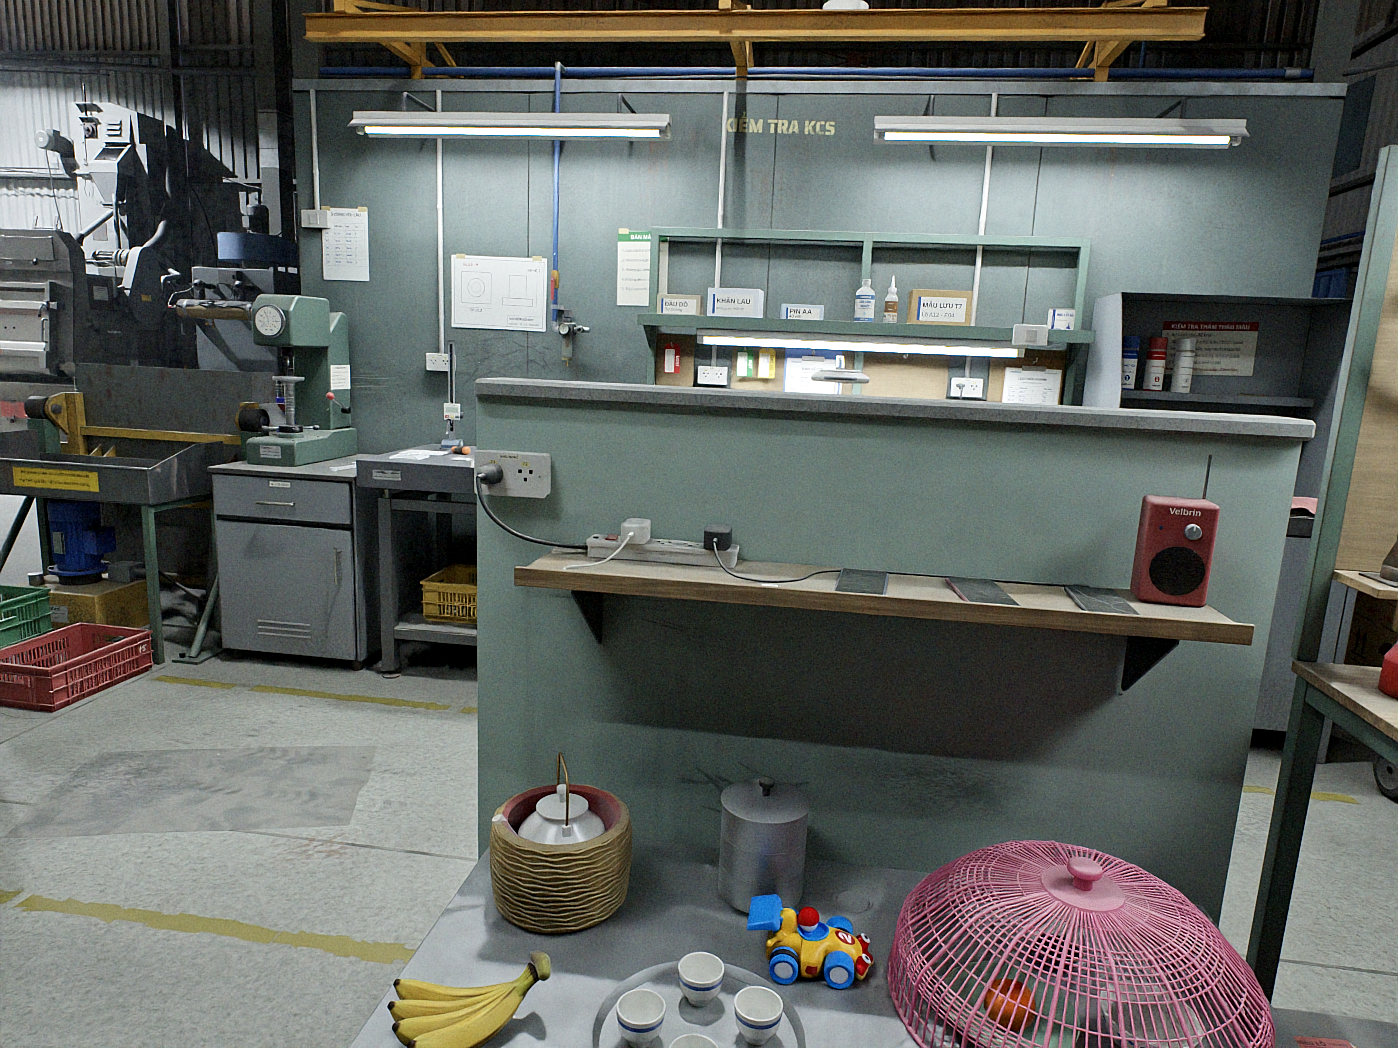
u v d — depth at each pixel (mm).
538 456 1421
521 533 1487
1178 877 1435
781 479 1409
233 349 8779
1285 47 8292
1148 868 1439
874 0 8806
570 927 1261
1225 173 3298
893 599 1208
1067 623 1181
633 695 1512
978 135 3107
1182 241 3360
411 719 3064
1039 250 3436
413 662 3607
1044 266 3444
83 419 4019
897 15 2868
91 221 9695
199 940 1905
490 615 1523
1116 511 1345
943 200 3452
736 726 1496
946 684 1431
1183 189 3327
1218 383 3397
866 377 2963
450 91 3651
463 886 1372
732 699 1488
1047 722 1419
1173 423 1297
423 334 3846
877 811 1487
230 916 1988
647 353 3665
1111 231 3388
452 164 3696
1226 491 1318
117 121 9415
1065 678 1402
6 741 2770
